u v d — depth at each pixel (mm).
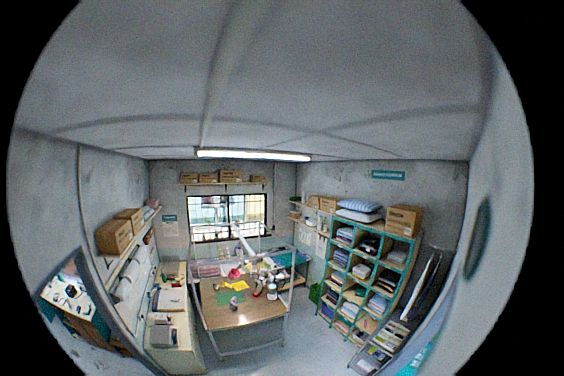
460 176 846
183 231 2708
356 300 1649
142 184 2044
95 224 742
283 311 1572
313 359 1330
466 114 198
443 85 163
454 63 86
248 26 142
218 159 2872
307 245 3277
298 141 1090
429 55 114
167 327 1074
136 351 560
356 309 1644
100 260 701
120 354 596
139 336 768
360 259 1965
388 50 155
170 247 2604
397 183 1605
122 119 417
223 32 163
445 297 402
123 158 1338
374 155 1514
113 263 896
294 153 1683
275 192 3455
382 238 1424
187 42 170
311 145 1230
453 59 80
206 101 424
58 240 283
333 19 128
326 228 2559
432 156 1000
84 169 628
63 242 326
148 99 338
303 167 3396
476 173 380
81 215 568
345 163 2385
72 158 474
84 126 337
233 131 824
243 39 185
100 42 75
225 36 173
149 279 1687
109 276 760
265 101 447
